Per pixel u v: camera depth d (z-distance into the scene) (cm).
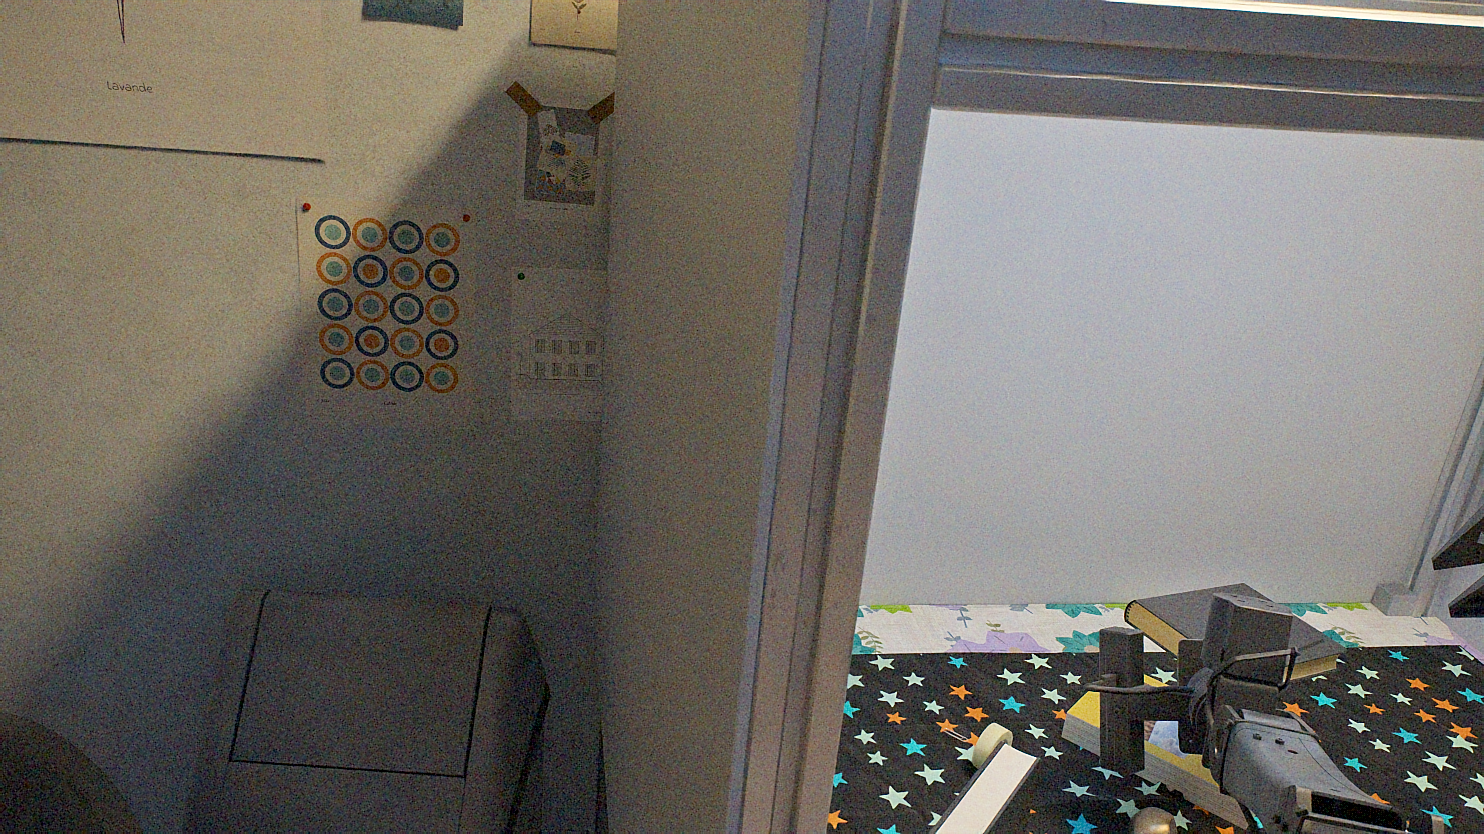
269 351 151.3
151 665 167.0
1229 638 96.0
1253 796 80.4
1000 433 161.4
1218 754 92.4
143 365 149.8
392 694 138.2
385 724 137.2
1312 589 180.4
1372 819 73.7
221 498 158.4
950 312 153.0
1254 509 172.8
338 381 154.0
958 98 40.4
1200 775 135.4
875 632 163.3
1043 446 163.2
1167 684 158.0
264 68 137.6
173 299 147.0
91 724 169.4
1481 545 117.8
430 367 154.9
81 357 148.4
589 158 146.9
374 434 157.7
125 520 157.8
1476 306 164.4
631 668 100.7
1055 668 159.0
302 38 136.8
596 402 160.1
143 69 135.9
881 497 162.7
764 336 44.9
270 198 143.7
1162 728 142.8
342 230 146.3
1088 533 170.2
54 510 155.9
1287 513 174.0
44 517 156.1
